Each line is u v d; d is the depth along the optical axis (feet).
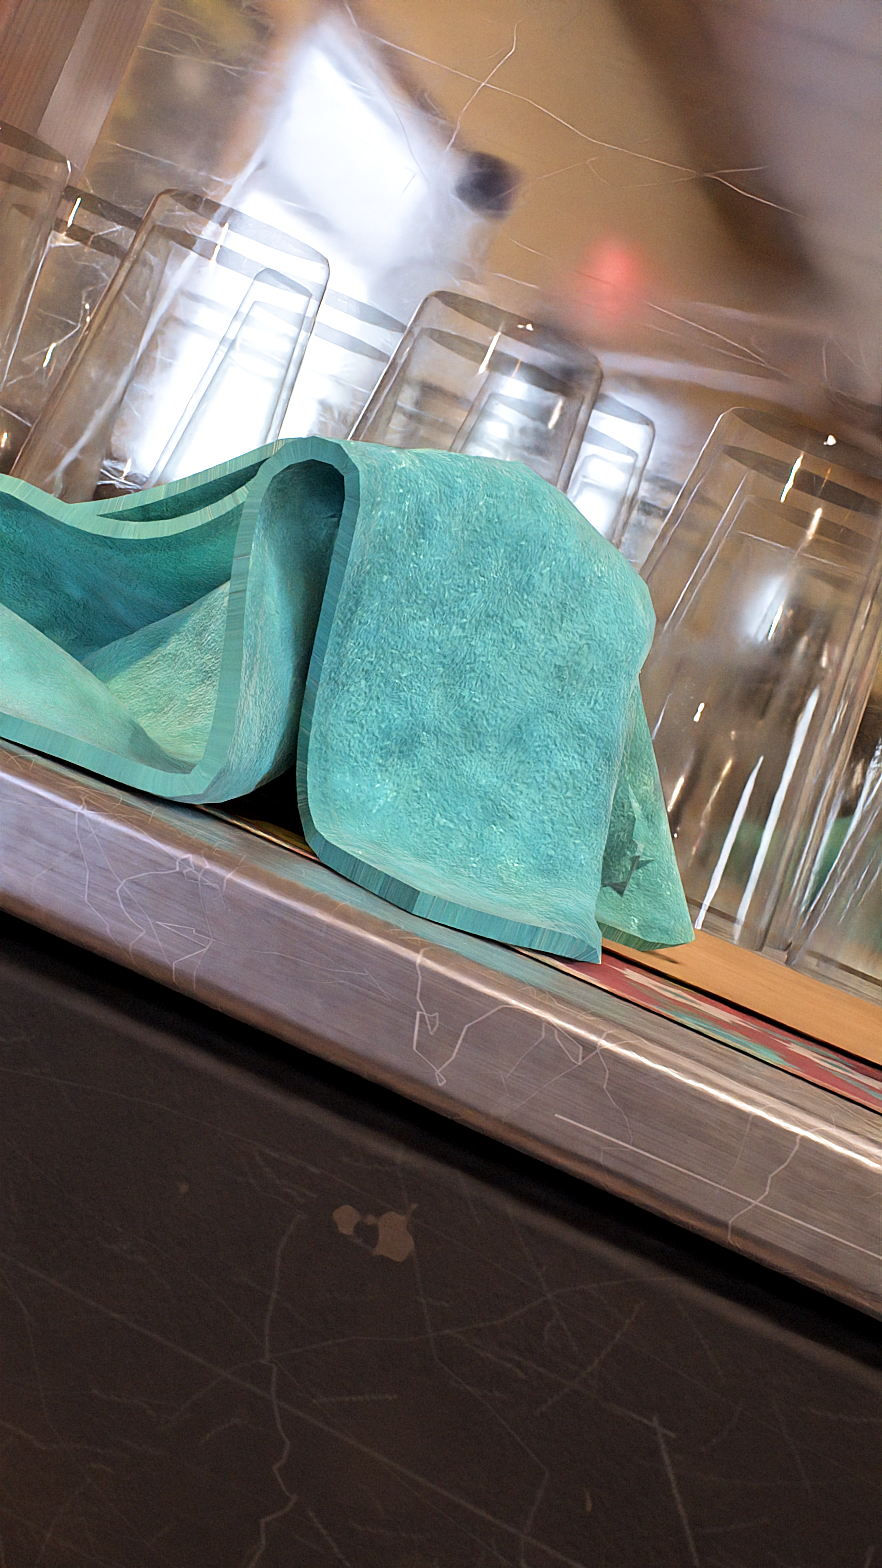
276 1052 1.481
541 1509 1.389
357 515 1.478
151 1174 1.451
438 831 1.570
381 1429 1.411
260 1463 1.423
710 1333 1.378
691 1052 1.340
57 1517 1.444
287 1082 1.444
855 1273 1.289
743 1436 1.370
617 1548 1.378
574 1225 1.402
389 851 1.541
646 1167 1.315
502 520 1.545
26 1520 1.447
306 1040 1.360
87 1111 1.462
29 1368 1.455
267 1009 1.364
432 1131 1.439
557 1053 1.330
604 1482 1.383
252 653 1.486
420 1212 1.417
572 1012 1.334
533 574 1.563
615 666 1.589
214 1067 1.450
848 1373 1.363
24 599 1.860
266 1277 1.432
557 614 1.575
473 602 1.550
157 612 1.816
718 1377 1.376
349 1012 1.355
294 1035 1.362
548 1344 1.396
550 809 1.592
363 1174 1.425
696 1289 1.384
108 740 1.521
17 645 1.540
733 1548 1.366
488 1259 1.407
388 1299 1.416
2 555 1.837
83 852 1.393
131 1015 1.465
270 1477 1.421
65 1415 1.448
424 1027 1.346
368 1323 1.417
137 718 1.725
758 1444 1.368
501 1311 1.403
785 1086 1.376
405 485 1.496
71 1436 1.446
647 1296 1.387
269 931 1.368
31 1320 1.458
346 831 1.539
